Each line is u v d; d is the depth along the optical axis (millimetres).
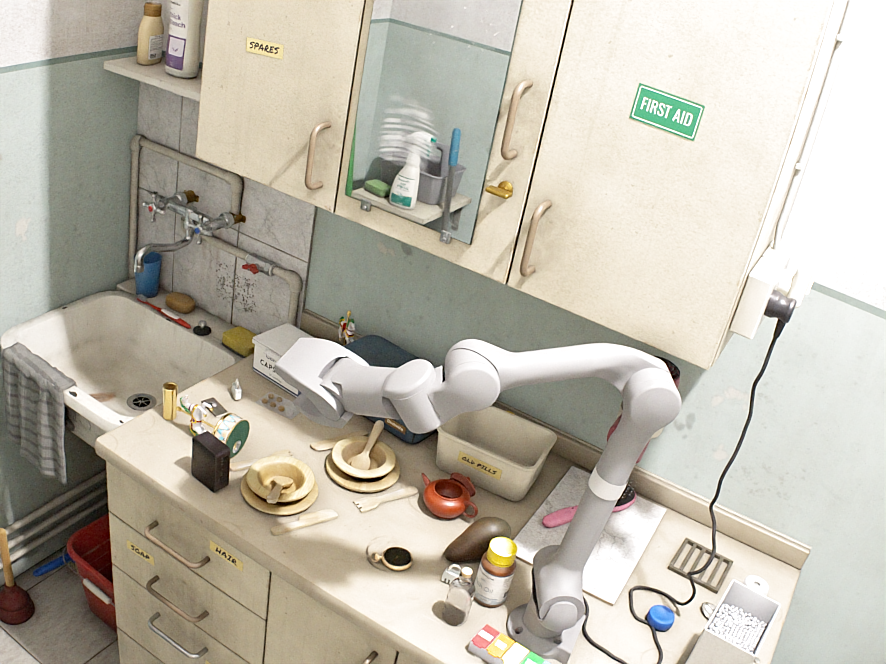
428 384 1040
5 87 1645
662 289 1082
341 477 1504
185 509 1401
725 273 1032
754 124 954
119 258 2145
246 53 1299
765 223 1019
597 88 1038
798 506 1481
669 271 1069
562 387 1658
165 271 2133
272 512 1395
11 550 2166
